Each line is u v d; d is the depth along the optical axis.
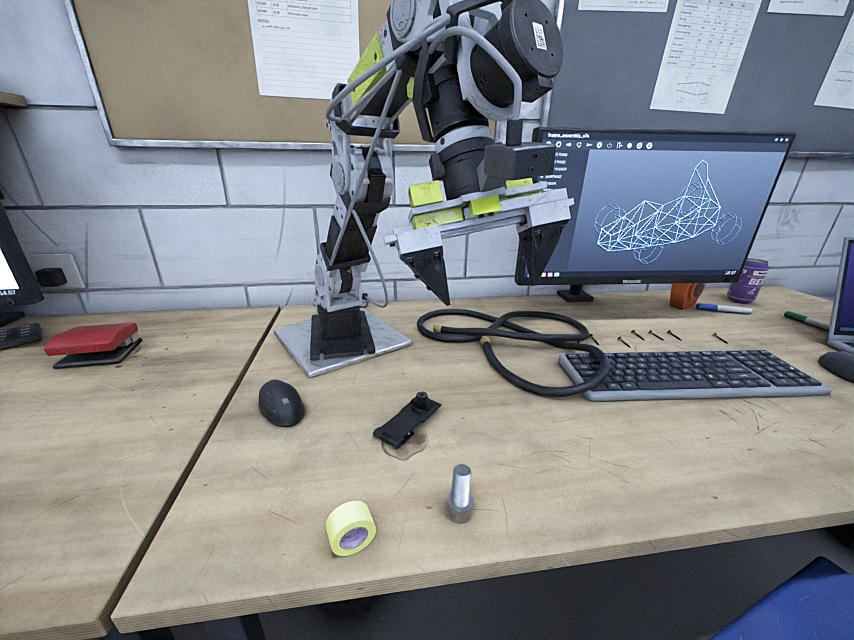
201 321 0.882
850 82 0.945
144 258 0.889
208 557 0.362
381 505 0.418
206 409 0.574
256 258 0.927
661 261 0.812
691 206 0.764
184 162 0.818
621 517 0.408
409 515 0.407
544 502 0.424
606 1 0.794
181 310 0.944
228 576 0.345
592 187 0.733
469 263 1.016
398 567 0.355
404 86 0.432
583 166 0.715
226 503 0.418
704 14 0.832
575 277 0.813
